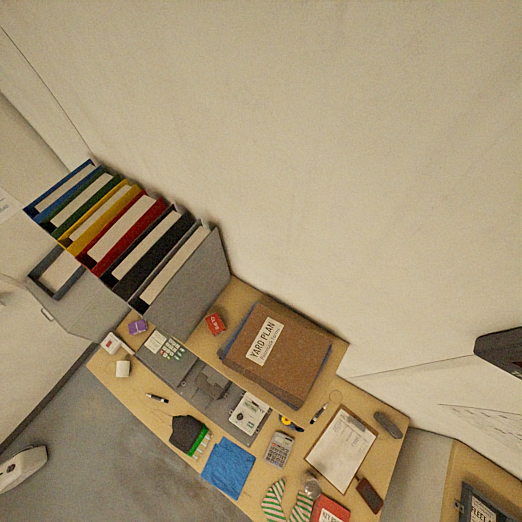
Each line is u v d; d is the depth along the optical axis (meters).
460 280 0.322
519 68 0.153
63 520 1.473
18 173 1.012
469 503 0.822
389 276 0.411
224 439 1.102
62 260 1.284
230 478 1.017
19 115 0.925
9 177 0.991
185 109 0.377
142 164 0.627
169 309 0.596
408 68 0.185
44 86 0.593
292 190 0.391
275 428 1.122
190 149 0.457
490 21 0.146
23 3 0.392
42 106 0.720
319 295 0.628
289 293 0.733
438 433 1.054
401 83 0.196
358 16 0.177
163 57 0.315
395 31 0.172
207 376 1.138
